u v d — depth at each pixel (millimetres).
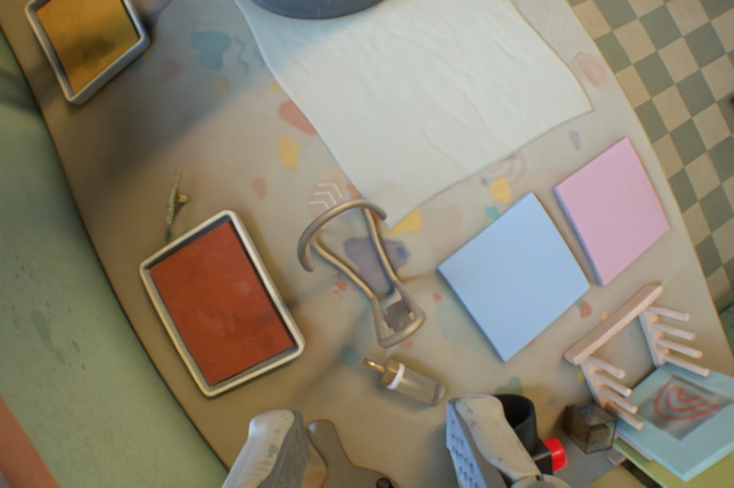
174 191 312
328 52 334
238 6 329
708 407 259
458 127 339
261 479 63
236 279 333
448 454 359
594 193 334
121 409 277
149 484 253
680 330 296
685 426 258
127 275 346
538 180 343
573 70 336
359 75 335
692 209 1224
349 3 308
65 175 351
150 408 317
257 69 335
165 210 343
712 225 1229
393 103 337
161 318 329
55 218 307
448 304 350
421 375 343
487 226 340
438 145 340
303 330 350
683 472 227
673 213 346
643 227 336
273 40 332
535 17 332
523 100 337
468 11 331
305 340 351
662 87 1193
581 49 334
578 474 364
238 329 336
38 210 286
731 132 1205
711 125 1203
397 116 338
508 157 342
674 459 240
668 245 348
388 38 333
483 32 333
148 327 349
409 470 360
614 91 337
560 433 360
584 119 339
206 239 331
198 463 332
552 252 337
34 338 223
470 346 352
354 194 343
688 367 302
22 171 284
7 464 165
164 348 351
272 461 69
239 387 353
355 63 335
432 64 335
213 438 357
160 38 331
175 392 354
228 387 333
